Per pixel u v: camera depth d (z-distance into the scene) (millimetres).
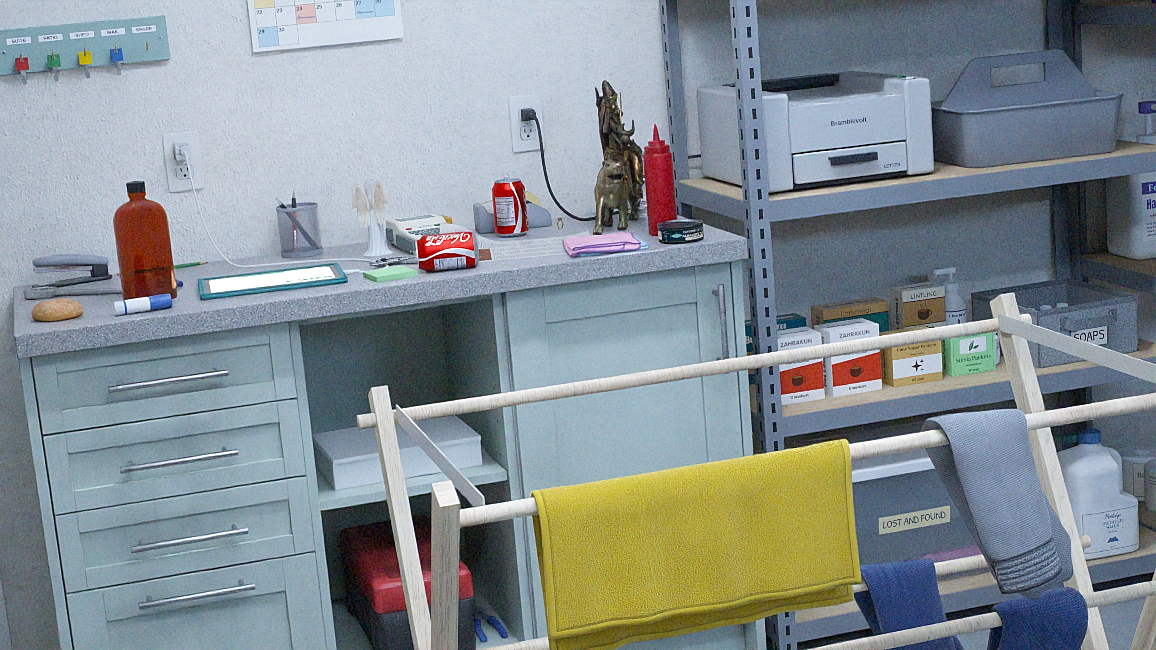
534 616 3484
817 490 1768
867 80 3785
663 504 1724
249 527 3294
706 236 3478
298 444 3286
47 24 3540
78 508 3193
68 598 3214
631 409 3467
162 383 3155
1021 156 3736
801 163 3592
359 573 3569
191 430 3227
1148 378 1975
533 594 3466
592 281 3394
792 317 3915
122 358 3172
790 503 1762
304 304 3207
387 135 3765
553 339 3399
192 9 3613
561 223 3792
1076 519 3899
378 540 3675
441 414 2086
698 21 3915
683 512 1731
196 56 3630
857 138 3622
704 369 2169
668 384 3480
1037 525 1819
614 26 3864
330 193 3751
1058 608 2002
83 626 3230
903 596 2140
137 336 3133
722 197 3668
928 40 4076
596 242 3400
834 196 3573
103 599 3234
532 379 3392
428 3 3744
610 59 3874
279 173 3715
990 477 1805
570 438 3442
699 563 1744
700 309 3465
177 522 3255
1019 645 1996
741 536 1755
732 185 3781
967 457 1799
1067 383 3794
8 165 3563
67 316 3173
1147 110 4095
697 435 3515
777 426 3618
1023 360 2256
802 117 3581
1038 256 4246
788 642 3705
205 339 3208
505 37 3801
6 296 3602
